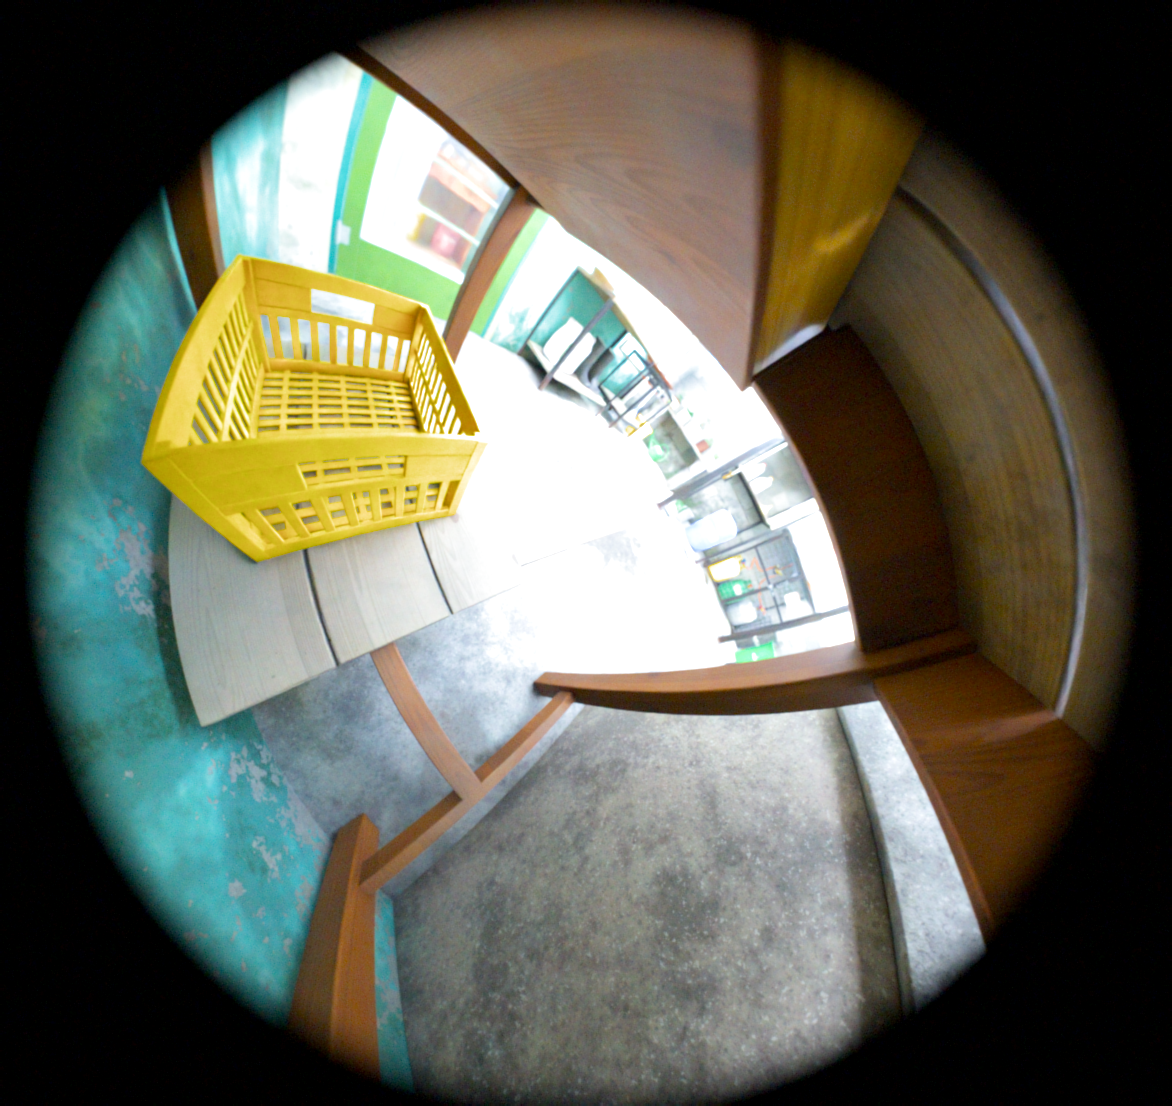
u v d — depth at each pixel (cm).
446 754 23.5
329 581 20.1
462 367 81.9
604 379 184.4
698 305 11.1
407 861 12.5
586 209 9.1
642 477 211.1
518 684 52.3
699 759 28.7
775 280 5.6
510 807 32.5
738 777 22.0
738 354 11.8
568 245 66.9
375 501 21.9
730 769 23.9
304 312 13.0
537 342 127.0
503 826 27.9
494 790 35.7
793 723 24.1
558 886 15.6
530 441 97.8
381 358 29.0
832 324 9.1
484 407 83.1
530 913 12.1
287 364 16.9
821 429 12.4
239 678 9.1
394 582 26.8
